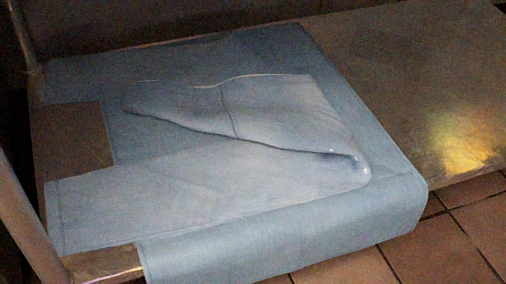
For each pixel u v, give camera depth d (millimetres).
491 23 1275
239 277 833
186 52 1111
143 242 767
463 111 1022
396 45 1178
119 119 956
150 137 926
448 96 1054
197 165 879
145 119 959
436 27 1245
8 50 1069
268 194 841
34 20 1040
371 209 847
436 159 922
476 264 1014
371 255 1019
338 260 1008
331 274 984
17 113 1261
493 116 1016
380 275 988
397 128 976
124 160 883
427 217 1095
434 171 901
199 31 1222
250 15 1241
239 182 857
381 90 1056
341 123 967
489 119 1008
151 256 748
